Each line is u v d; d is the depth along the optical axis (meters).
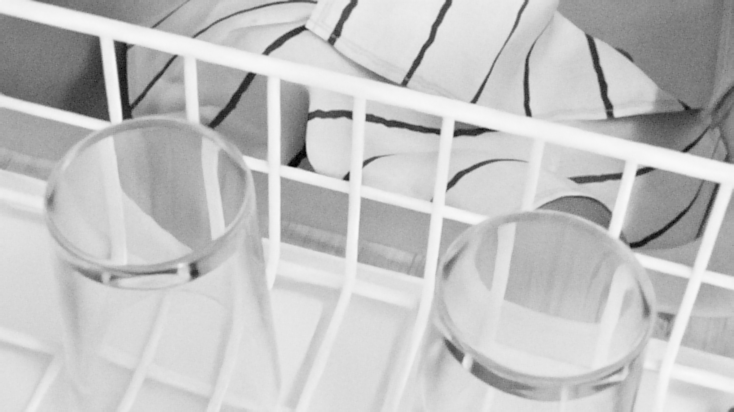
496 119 0.425
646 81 0.782
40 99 0.736
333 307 0.530
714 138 0.748
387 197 0.468
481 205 0.643
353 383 0.508
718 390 0.510
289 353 0.516
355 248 0.490
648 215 0.758
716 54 0.828
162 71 0.748
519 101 0.771
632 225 0.754
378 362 0.514
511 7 0.721
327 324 0.525
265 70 0.439
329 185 0.472
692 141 0.783
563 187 0.649
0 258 0.542
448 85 0.729
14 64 0.701
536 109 0.775
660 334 0.530
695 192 0.745
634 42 0.856
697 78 0.825
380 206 0.566
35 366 0.509
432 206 0.465
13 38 0.697
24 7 0.454
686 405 0.505
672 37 0.857
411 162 0.675
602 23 0.868
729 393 0.509
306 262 0.538
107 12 0.797
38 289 0.532
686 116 0.800
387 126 0.733
